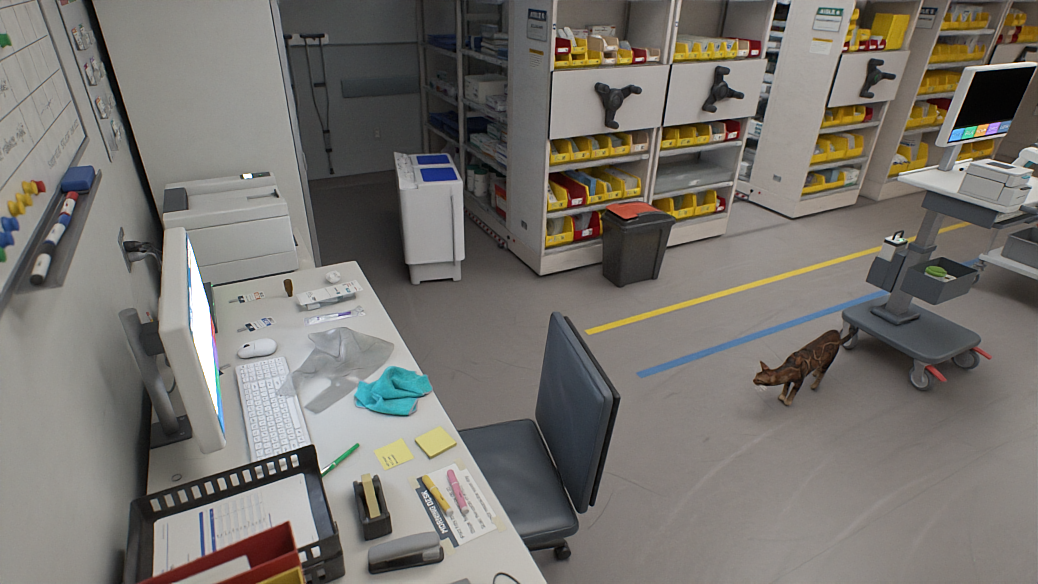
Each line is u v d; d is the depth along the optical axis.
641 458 2.408
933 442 2.530
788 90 4.574
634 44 3.677
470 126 4.759
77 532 0.927
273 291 2.064
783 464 2.396
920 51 4.703
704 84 3.652
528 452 1.797
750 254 4.206
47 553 0.808
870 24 4.680
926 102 5.430
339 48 4.772
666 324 3.337
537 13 3.124
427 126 5.293
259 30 2.332
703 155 4.482
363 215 4.704
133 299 1.751
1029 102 6.470
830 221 4.814
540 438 1.872
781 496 2.248
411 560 1.128
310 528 1.114
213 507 1.151
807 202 4.787
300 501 1.170
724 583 1.920
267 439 1.386
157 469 1.327
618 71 3.310
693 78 3.589
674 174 4.242
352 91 4.953
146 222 2.333
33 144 1.114
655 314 3.432
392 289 3.630
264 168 2.579
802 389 2.836
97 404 1.178
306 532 1.106
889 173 5.183
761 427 2.590
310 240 2.830
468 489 1.295
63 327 1.086
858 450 2.477
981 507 2.222
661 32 3.441
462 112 4.438
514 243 4.031
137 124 2.284
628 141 3.656
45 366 0.957
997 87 2.457
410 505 1.254
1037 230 3.750
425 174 3.501
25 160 1.049
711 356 3.066
